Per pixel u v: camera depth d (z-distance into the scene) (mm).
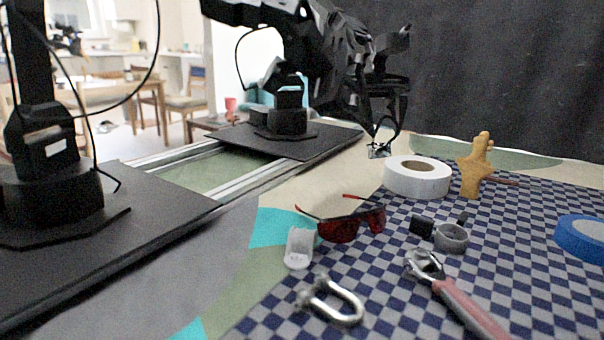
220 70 2903
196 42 6370
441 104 1218
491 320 387
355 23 685
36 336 383
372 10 1253
